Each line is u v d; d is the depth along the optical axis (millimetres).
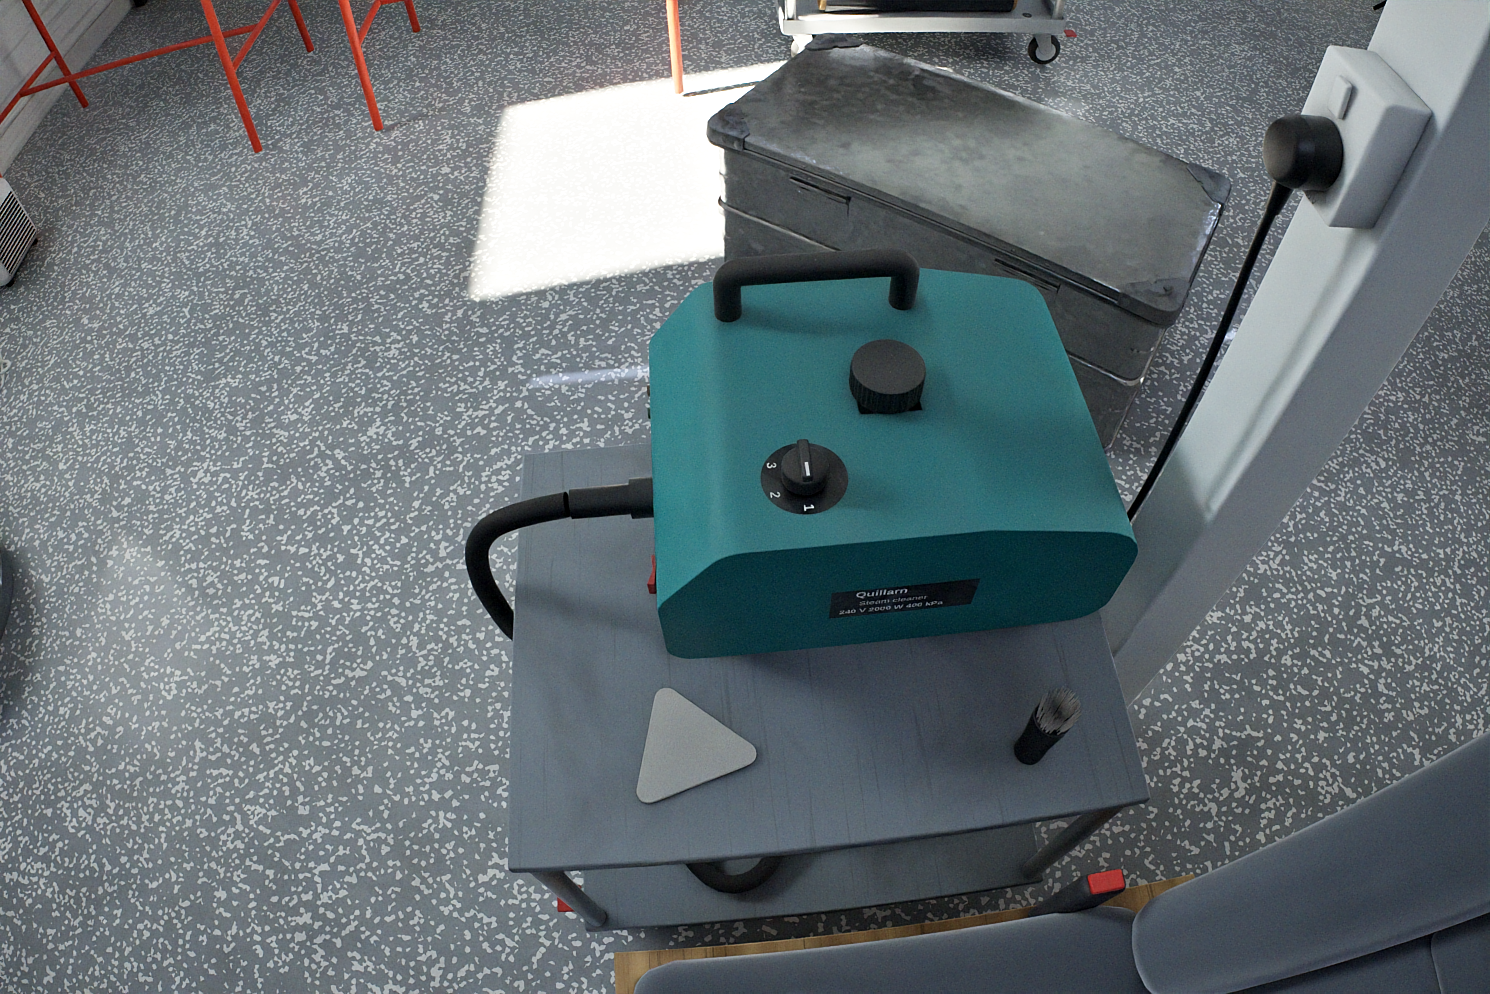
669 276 1742
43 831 1119
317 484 1480
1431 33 359
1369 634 1279
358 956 1052
